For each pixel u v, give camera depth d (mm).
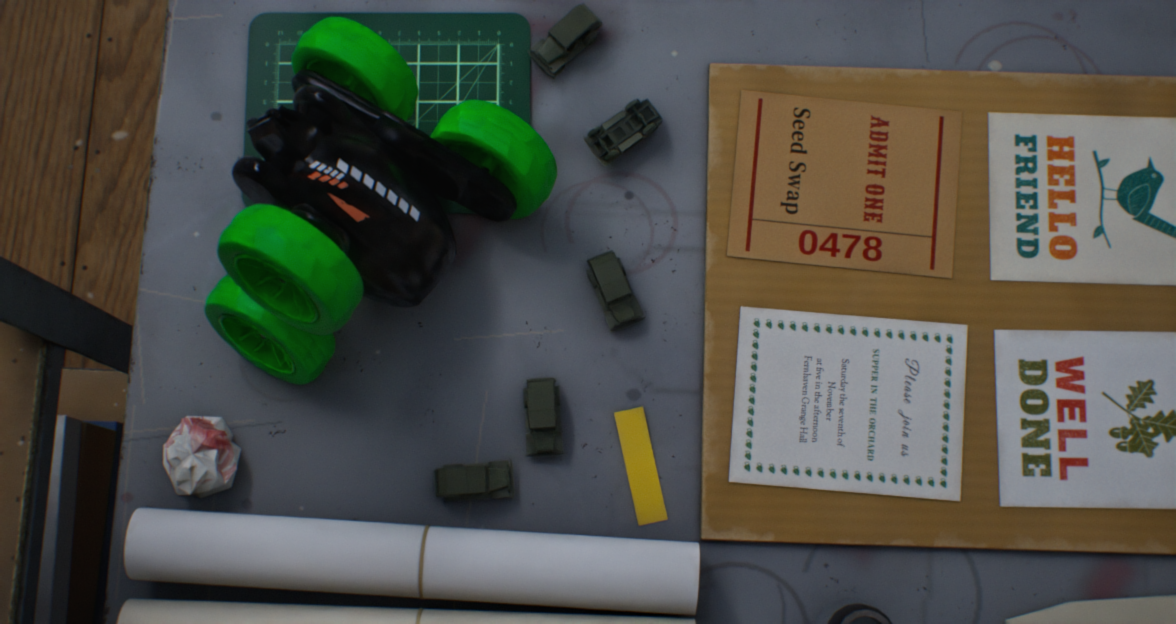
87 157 1835
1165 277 883
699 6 920
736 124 900
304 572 821
